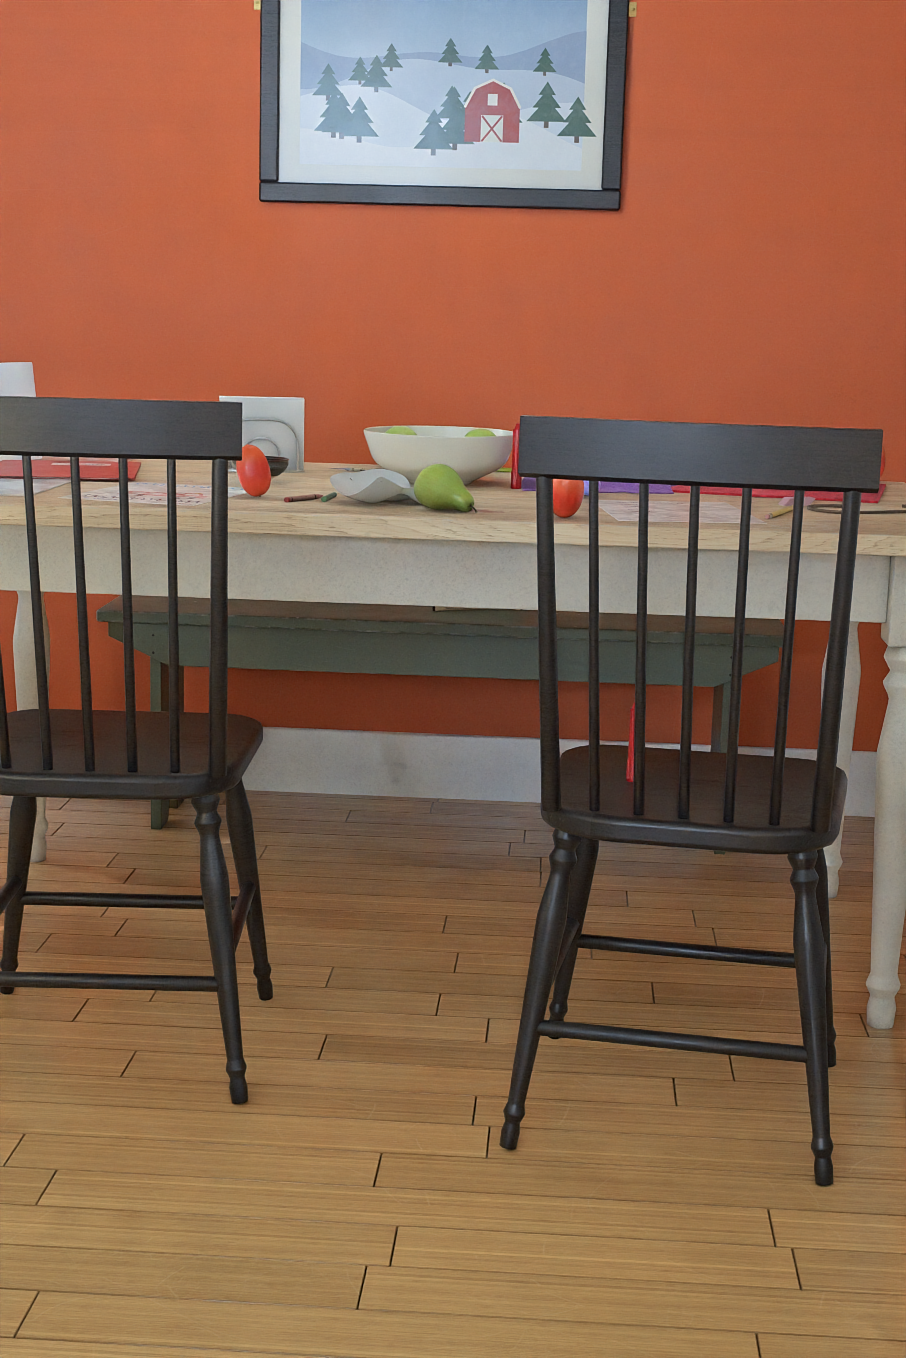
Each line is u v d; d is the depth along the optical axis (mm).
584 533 2682
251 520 2709
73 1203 2267
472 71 3854
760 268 3905
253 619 3717
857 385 3938
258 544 2812
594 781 2342
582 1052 2766
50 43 3908
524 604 2804
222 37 3884
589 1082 2661
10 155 3957
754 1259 2179
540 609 2274
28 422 2302
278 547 2811
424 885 3532
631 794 2442
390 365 3991
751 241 3896
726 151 3864
